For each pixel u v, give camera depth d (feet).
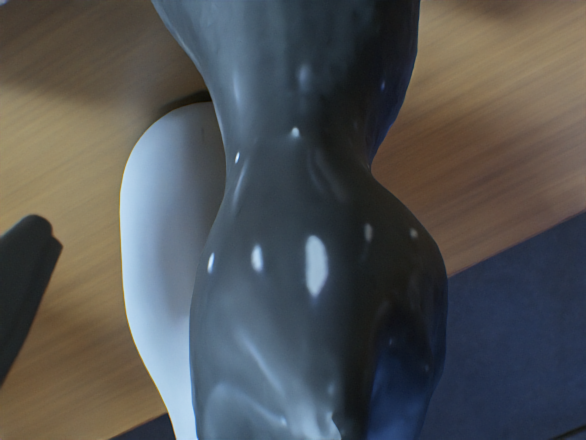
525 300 5.892
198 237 0.714
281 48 0.495
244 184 0.456
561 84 0.789
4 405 0.975
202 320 0.428
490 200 0.855
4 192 0.825
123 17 0.737
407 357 0.412
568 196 0.856
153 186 0.744
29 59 0.753
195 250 0.711
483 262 5.699
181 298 0.704
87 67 0.760
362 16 0.506
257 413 0.394
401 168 0.830
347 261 0.406
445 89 0.787
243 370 0.398
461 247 0.884
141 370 0.956
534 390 6.365
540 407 6.465
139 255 0.733
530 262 5.716
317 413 0.369
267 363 0.387
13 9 0.728
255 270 0.411
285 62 0.492
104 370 0.953
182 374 0.692
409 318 0.414
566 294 5.879
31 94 0.771
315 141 0.466
